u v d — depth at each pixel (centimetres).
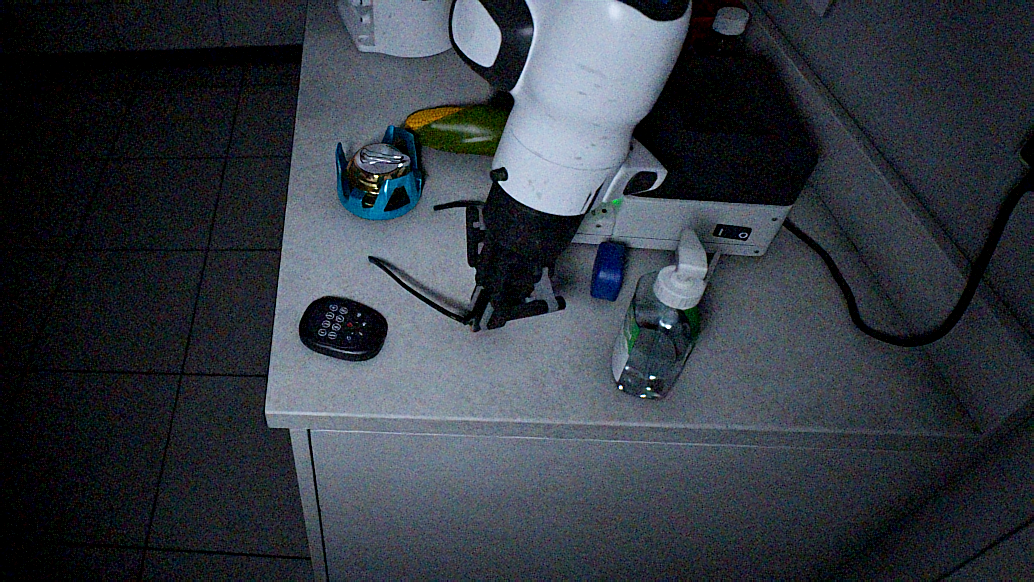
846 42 74.9
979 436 56.9
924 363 61.7
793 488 65.4
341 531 82.3
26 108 264.9
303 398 65.5
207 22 254.3
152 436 161.9
